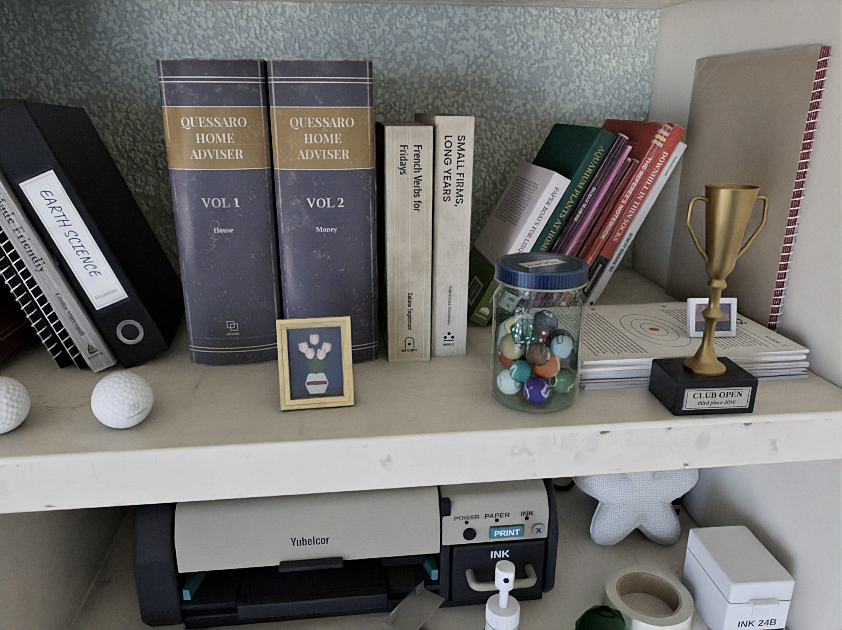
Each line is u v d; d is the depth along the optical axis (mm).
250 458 464
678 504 803
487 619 579
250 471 467
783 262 608
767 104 624
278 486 474
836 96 552
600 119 879
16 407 464
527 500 631
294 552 607
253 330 589
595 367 547
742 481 701
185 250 565
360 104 535
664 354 559
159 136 819
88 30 773
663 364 527
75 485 454
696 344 583
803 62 574
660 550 745
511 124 866
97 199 586
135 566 594
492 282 687
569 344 498
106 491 459
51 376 574
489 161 878
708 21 736
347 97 529
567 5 807
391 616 574
